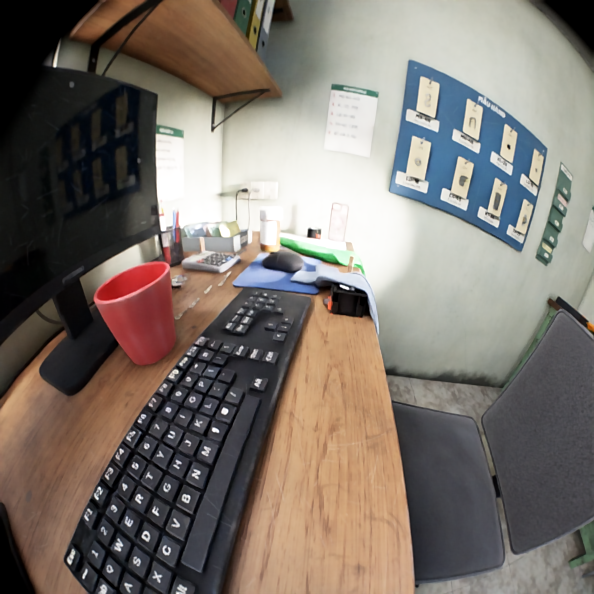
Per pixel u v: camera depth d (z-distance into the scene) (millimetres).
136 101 136
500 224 727
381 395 227
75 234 134
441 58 357
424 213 802
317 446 172
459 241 843
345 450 172
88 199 138
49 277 104
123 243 241
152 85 216
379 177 744
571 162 369
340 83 517
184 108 376
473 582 409
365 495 142
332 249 655
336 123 624
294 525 119
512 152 492
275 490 137
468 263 895
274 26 335
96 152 117
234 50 235
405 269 968
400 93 510
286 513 125
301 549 107
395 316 1121
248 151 703
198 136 510
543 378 318
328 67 474
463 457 447
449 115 509
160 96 264
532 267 811
